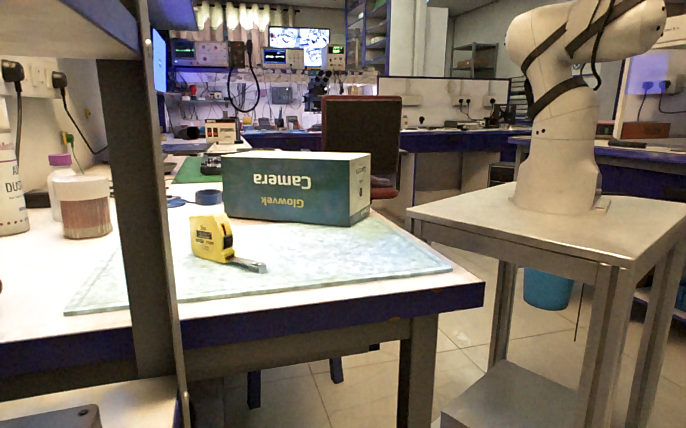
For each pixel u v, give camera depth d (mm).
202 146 1914
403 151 2377
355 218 634
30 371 333
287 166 627
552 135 781
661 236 663
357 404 1349
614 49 705
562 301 1957
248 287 412
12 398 358
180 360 327
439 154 3949
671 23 1449
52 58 1053
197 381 1210
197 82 3186
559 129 771
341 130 2124
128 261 317
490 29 6789
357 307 402
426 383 475
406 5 4819
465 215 785
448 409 971
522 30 792
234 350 404
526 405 985
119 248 525
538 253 656
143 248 318
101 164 1333
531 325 1840
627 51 701
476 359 1593
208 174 1103
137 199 308
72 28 173
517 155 2027
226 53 2938
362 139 2155
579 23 719
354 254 506
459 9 7206
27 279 441
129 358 377
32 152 901
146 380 340
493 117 3910
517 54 815
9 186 580
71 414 269
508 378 1083
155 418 299
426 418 487
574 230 690
